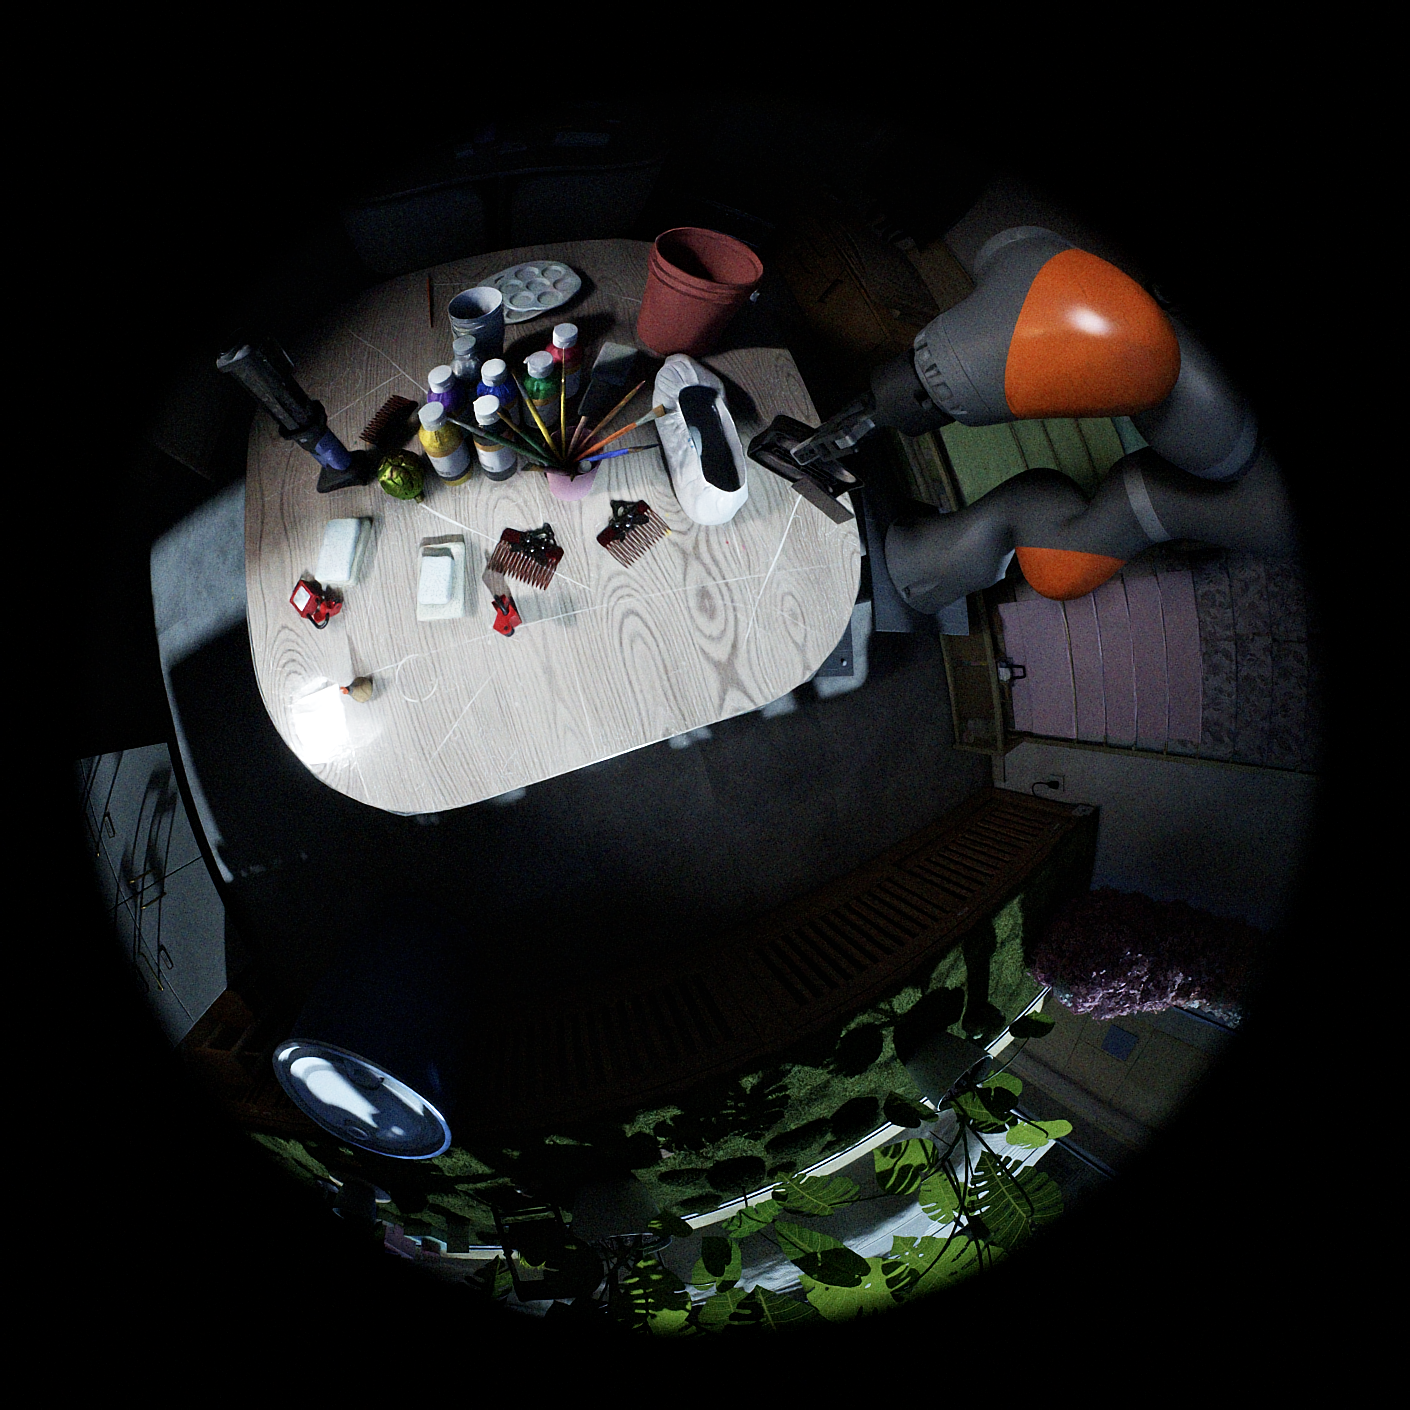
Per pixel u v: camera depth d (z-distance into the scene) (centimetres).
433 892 117.6
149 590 66.6
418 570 47.9
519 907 126.9
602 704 58.9
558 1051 100.4
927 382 23.4
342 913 106.0
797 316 145.7
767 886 154.1
